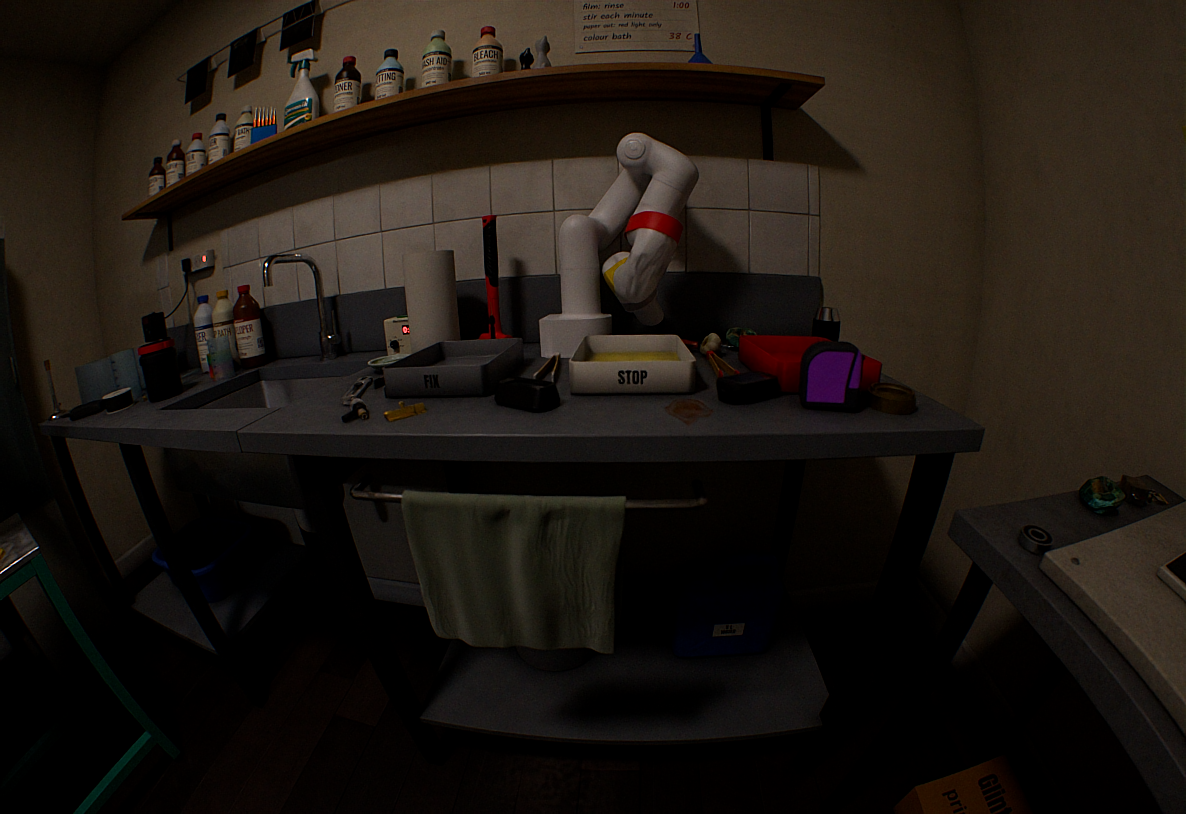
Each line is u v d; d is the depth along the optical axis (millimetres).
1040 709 534
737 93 774
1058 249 602
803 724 699
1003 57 563
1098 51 271
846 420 476
